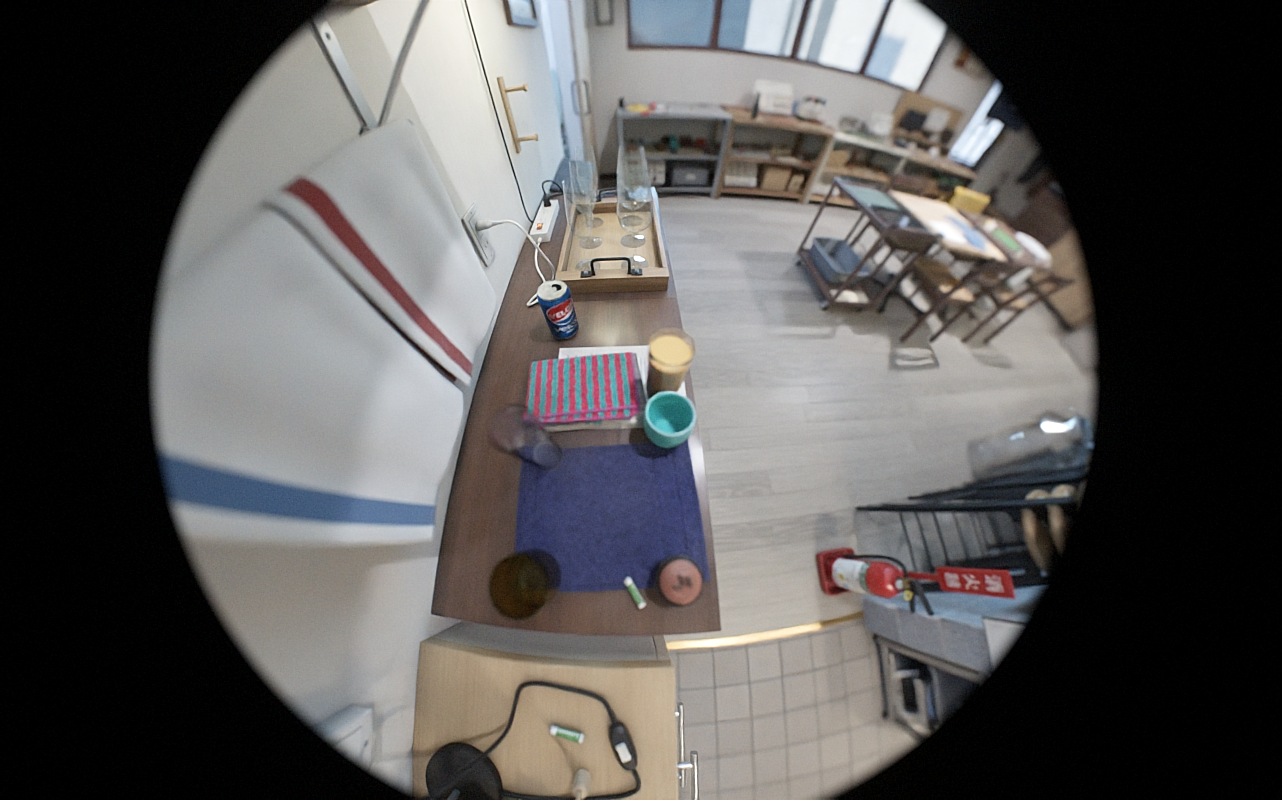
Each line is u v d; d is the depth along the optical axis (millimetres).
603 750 212
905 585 614
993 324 1686
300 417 147
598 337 558
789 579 979
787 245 2183
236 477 101
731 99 2185
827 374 1495
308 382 152
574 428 449
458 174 420
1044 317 1740
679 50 1842
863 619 848
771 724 685
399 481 248
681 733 333
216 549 101
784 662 809
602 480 408
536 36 706
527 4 572
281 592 138
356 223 191
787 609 917
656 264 663
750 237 2243
